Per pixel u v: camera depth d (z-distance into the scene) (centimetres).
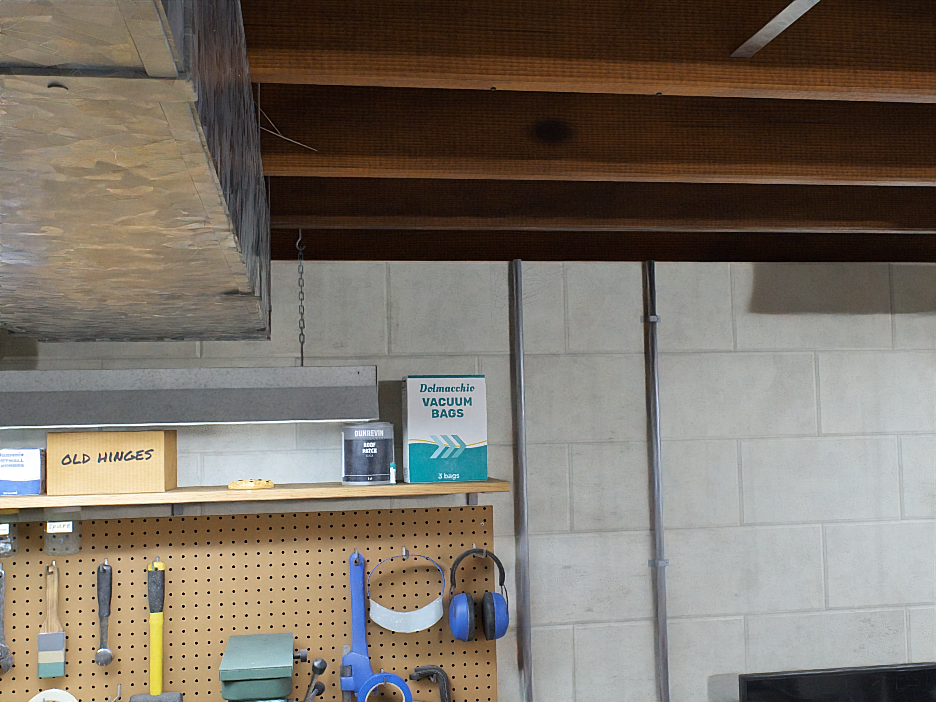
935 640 242.8
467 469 214.1
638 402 235.1
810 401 241.8
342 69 107.4
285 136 146.7
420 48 108.9
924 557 243.8
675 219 198.3
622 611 231.3
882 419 244.4
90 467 197.3
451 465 213.2
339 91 148.4
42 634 206.7
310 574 218.5
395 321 227.5
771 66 115.2
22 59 39.4
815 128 159.9
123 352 217.8
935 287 248.8
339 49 107.5
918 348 247.4
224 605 215.2
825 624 238.8
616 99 155.0
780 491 239.2
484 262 231.8
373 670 219.2
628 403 234.7
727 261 253.5
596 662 229.6
